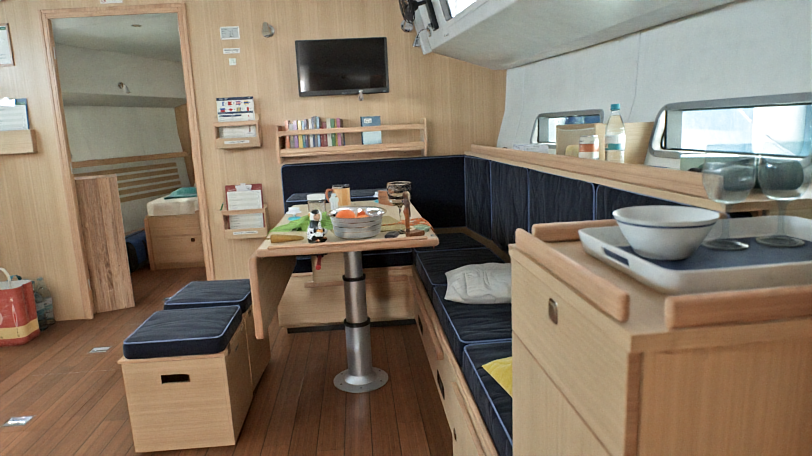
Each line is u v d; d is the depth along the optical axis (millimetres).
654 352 566
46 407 2301
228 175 3373
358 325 2333
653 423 581
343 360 2651
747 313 555
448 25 2751
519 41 2480
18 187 3281
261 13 3222
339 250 1819
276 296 2178
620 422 590
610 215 1542
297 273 2952
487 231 3053
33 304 3141
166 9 3163
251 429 2064
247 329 2307
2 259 3349
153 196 6029
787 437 599
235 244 3452
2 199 3286
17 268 3366
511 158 2414
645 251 804
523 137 3077
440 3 2770
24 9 3109
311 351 2779
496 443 1276
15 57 3151
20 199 3295
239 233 3334
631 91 2082
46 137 3244
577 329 698
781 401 590
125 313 3532
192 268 4672
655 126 1880
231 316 2079
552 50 2523
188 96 3260
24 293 3083
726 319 554
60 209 3325
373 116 3305
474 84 3397
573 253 893
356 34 3287
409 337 2901
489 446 1281
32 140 3204
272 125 3342
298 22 3248
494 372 1370
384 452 1877
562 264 734
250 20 3224
